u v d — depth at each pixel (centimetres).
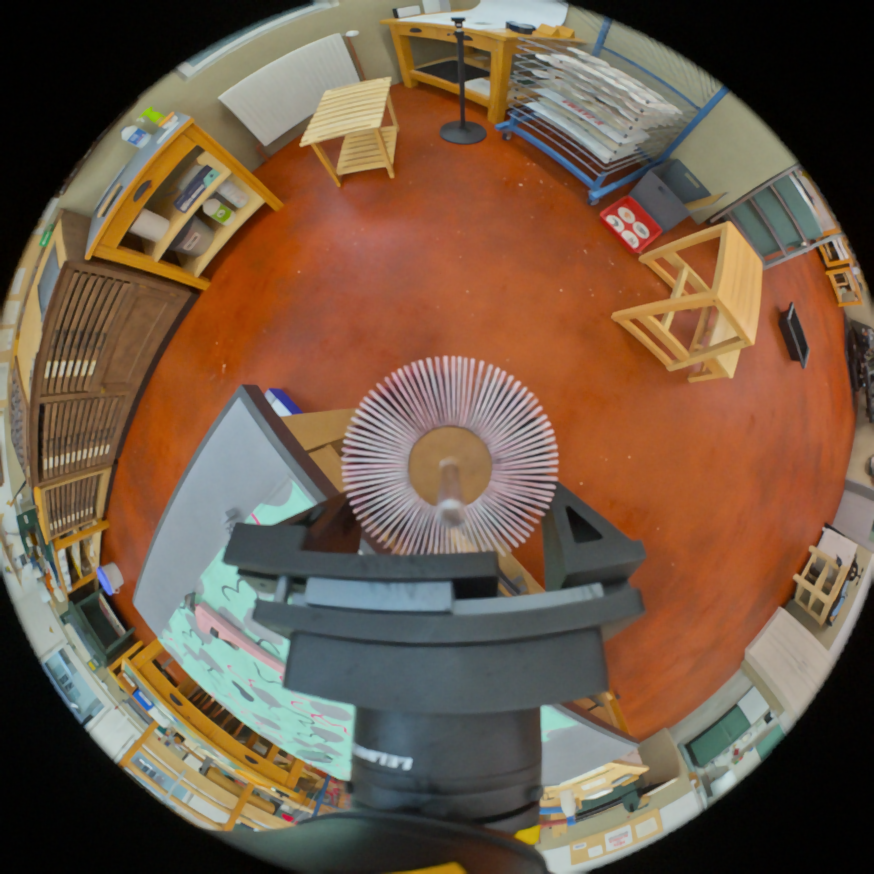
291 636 6.6
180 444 132.5
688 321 107.3
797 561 114.0
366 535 35.1
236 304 120.8
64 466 77.6
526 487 11.5
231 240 116.3
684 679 134.2
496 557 7.5
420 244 112.8
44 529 55.2
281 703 40.6
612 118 51.6
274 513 34.0
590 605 6.0
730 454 113.0
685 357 92.2
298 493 33.4
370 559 7.8
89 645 86.3
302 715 40.6
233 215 98.8
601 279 109.2
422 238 112.4
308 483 33.5
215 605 37.7
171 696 70.1
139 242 76.4
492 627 6.1
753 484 113.2
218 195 91.3
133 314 83.3
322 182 110.0
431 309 116.3
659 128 56.3
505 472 11.2
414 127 102.2
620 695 137.0
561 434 119.1
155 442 134.4
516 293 113.2
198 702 123.5
